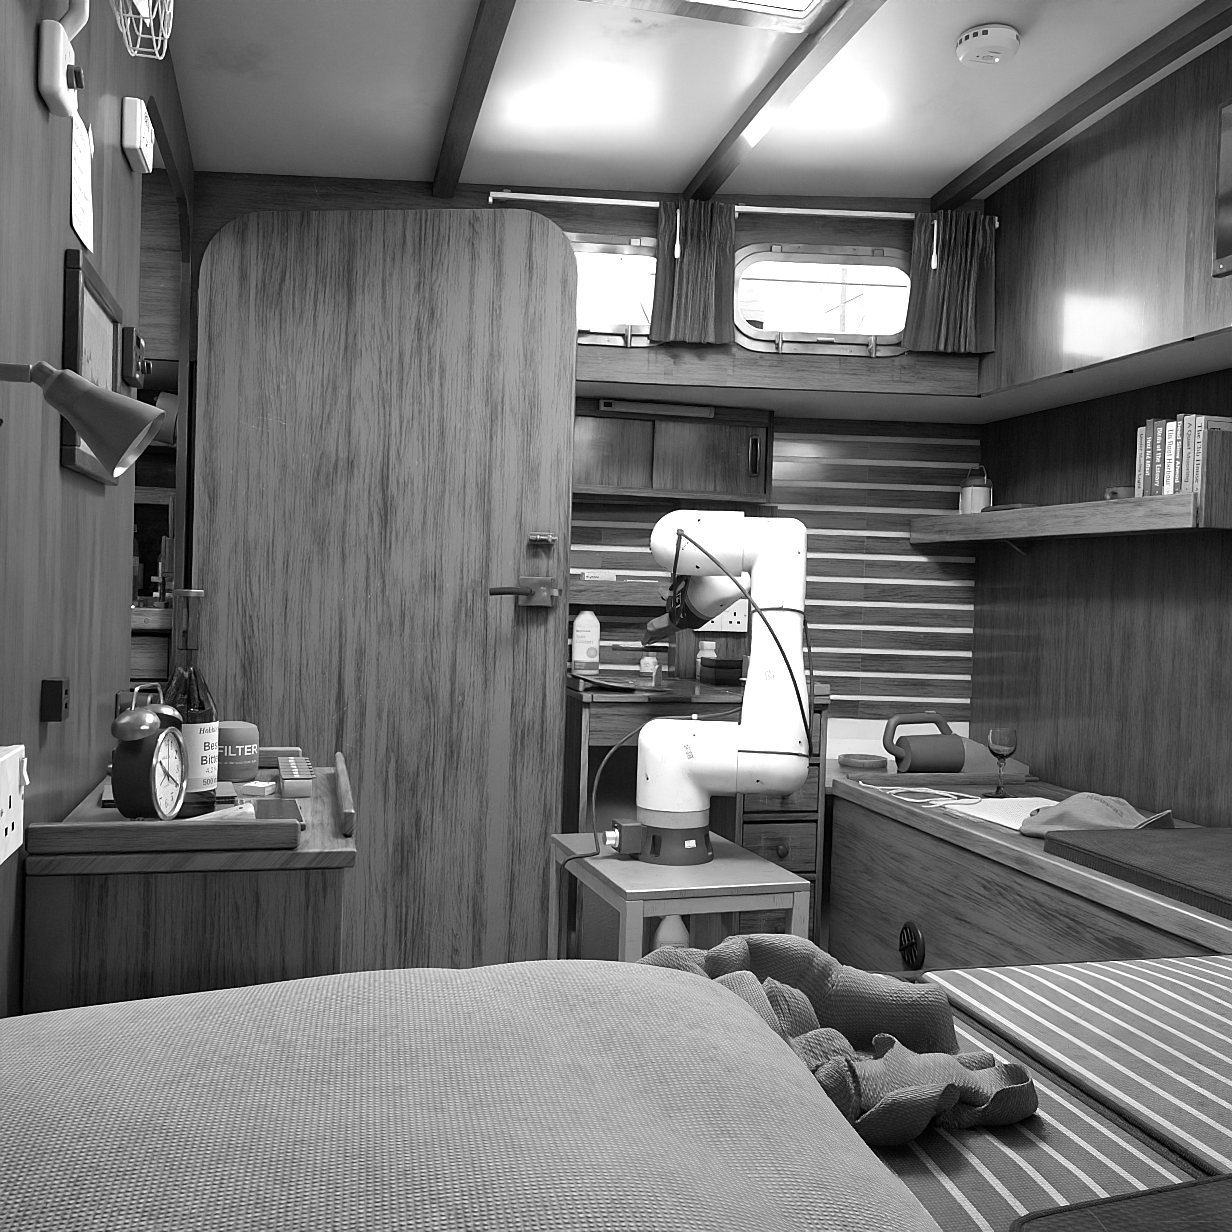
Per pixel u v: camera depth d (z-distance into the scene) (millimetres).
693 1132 336
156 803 1237
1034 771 3031
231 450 2620
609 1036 394
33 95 1129
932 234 2692
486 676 2552
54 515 1273
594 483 3078
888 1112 865
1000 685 3189
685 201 2650
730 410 3139
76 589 1406
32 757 1199
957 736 2970
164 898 1195
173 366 2801
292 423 2600
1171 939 1711
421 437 2562
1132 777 2674
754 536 2272
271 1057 359
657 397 3027
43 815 1257
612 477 3089
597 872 2127
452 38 2096
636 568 3290
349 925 2602
